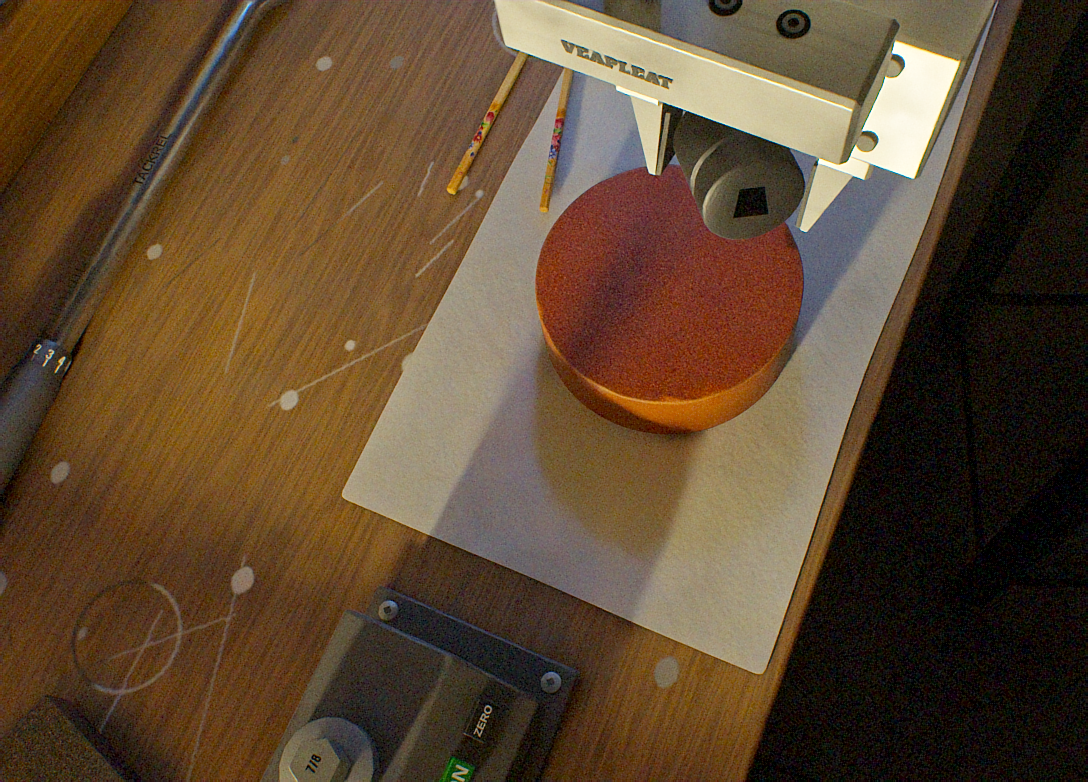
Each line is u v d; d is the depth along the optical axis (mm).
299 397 732
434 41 831
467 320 740
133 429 735
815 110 246
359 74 826
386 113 810
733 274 675
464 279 751
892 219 737
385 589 668
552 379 718
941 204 739
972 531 1576
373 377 732
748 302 667
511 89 808
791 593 652
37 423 725
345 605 676
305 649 669
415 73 821
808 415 692
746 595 654
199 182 804
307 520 699
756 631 646
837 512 669
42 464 731
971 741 1473
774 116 255
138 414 738
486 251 758
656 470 688
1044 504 1188
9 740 635
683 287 675
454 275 755
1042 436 1617
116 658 678
